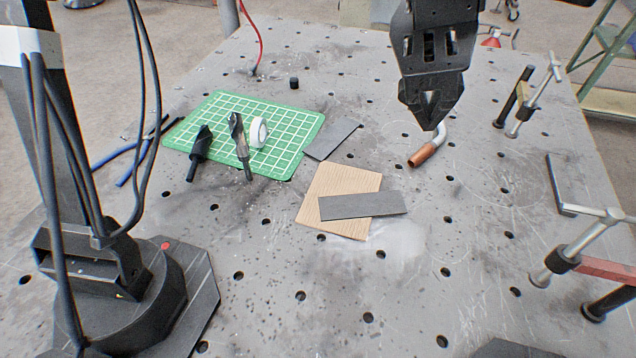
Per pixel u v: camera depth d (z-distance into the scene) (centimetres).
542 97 79.1
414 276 47.2
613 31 184.0
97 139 192.3
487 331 42.2
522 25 310.8
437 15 23.3
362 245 50.6
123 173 60.4
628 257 49.7
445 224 53.5
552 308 44.3
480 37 292.0
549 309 44.2
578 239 34.5
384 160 63.6
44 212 54.2
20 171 174.1
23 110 26.1
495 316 43.5
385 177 60.5
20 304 43.9
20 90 25.3
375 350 40.5
